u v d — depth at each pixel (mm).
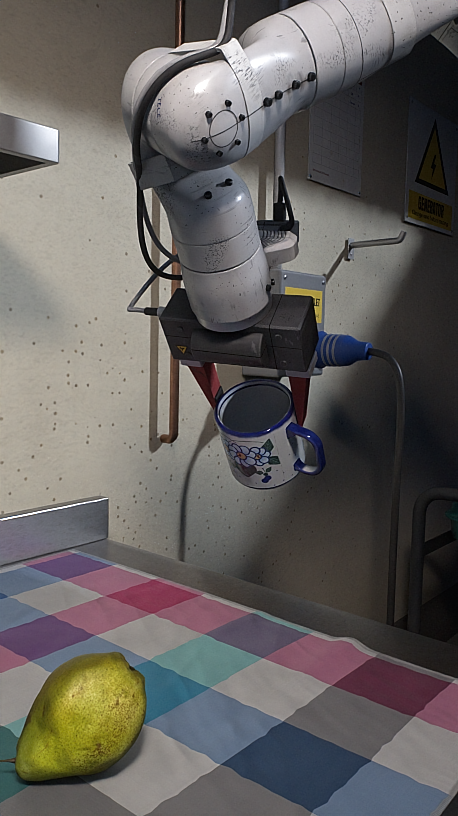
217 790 434
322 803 424
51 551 907
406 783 445
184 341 651
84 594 761
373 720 519
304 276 1266
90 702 425
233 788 436
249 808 418
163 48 493
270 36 483
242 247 551
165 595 764
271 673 589
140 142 518
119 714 430
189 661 608
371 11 508
